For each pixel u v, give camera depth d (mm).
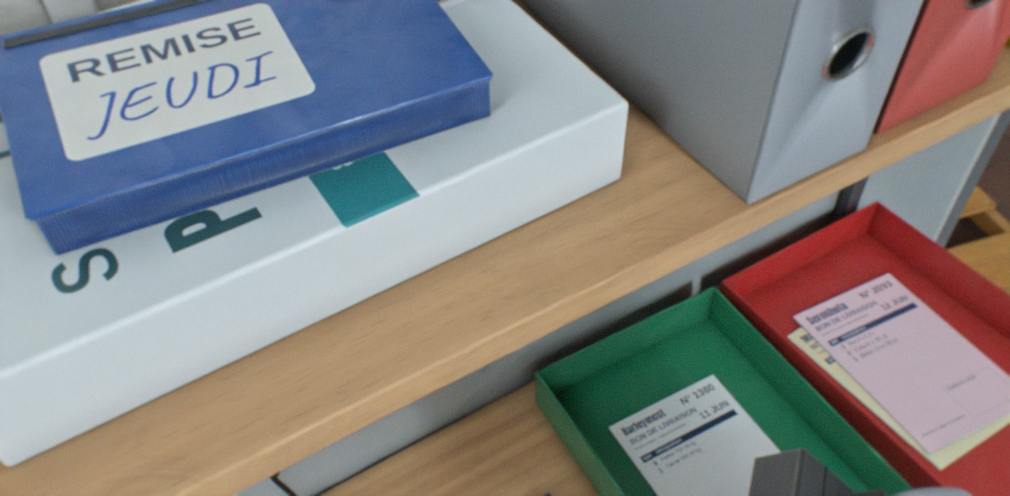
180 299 367
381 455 1064
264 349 411
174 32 446
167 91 416
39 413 366
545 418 1092
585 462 1024
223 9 459
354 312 424
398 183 406
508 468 1050
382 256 414
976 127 1311
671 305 1200
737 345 1142
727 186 471
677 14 450
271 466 386
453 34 439
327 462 1015
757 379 1117
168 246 385
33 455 379
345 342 412
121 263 379
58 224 372
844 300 1188
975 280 1149
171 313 368
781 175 459
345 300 419
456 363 410
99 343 359
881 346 1140
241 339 399
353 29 445
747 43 414
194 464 375
